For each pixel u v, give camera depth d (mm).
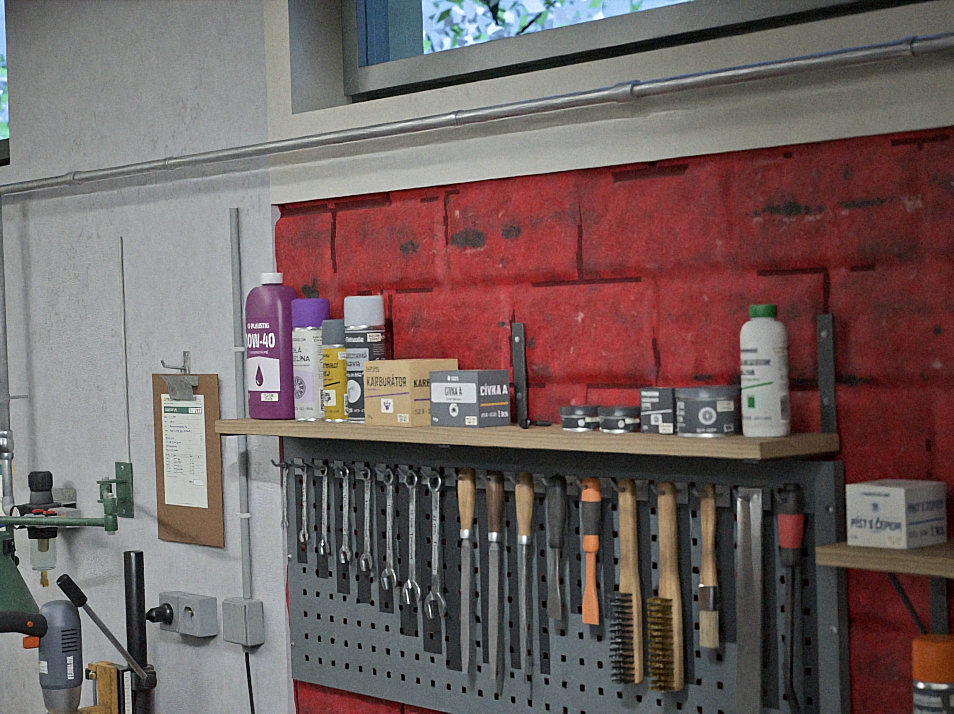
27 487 4015
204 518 3467
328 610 3163
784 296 2418
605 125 2644
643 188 2600
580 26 2800
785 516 2340
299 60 3233
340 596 3135
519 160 2784
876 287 2307
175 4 3491
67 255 3842
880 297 2302
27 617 3138
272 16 3254
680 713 2551
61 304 3869
